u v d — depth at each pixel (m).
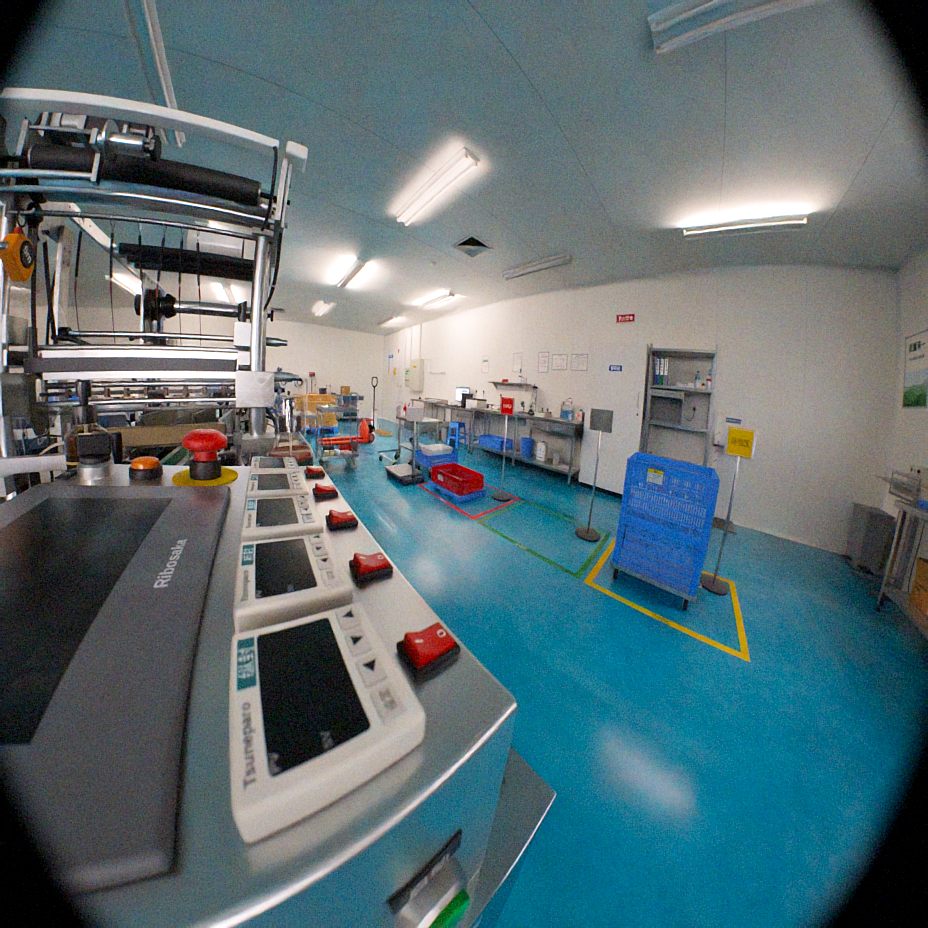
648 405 3.065
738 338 2.367
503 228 2.919
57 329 0.257
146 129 0.278
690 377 2.887
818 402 1.657
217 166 1.630
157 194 0.306
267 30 0.823
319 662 0.062
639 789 0.572
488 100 1.396
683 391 2.859
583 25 0.849
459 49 1.084
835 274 1.370
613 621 1.347
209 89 0.998
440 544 2.156
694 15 0.568
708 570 1.680
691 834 0.402
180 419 0.767
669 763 0.615
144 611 0.053
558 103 1.328
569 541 2.280
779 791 0.363
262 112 1.301
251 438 0.483
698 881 0.294
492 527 2.505
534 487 3.712
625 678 0.992
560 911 0.342
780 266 1.865
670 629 1.216
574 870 0.420
